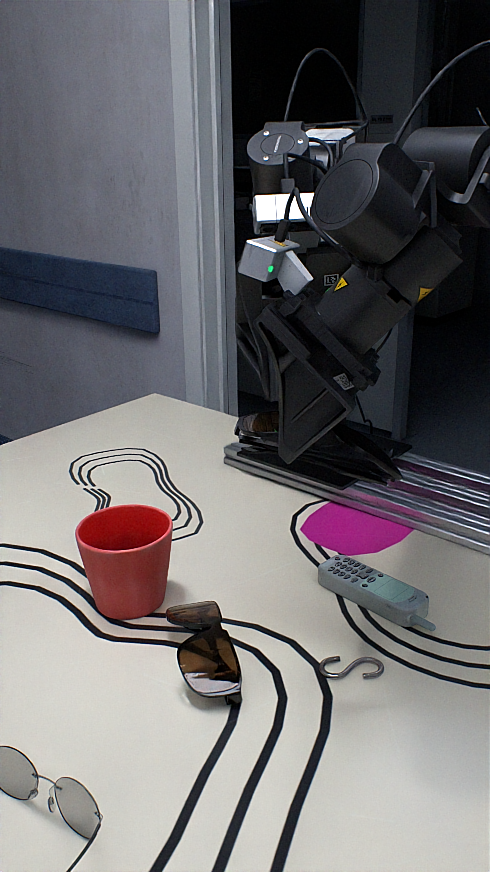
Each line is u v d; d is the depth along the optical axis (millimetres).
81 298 1948
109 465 1213
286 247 591
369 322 573
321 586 881
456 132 550
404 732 665
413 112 599
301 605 846
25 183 2006
